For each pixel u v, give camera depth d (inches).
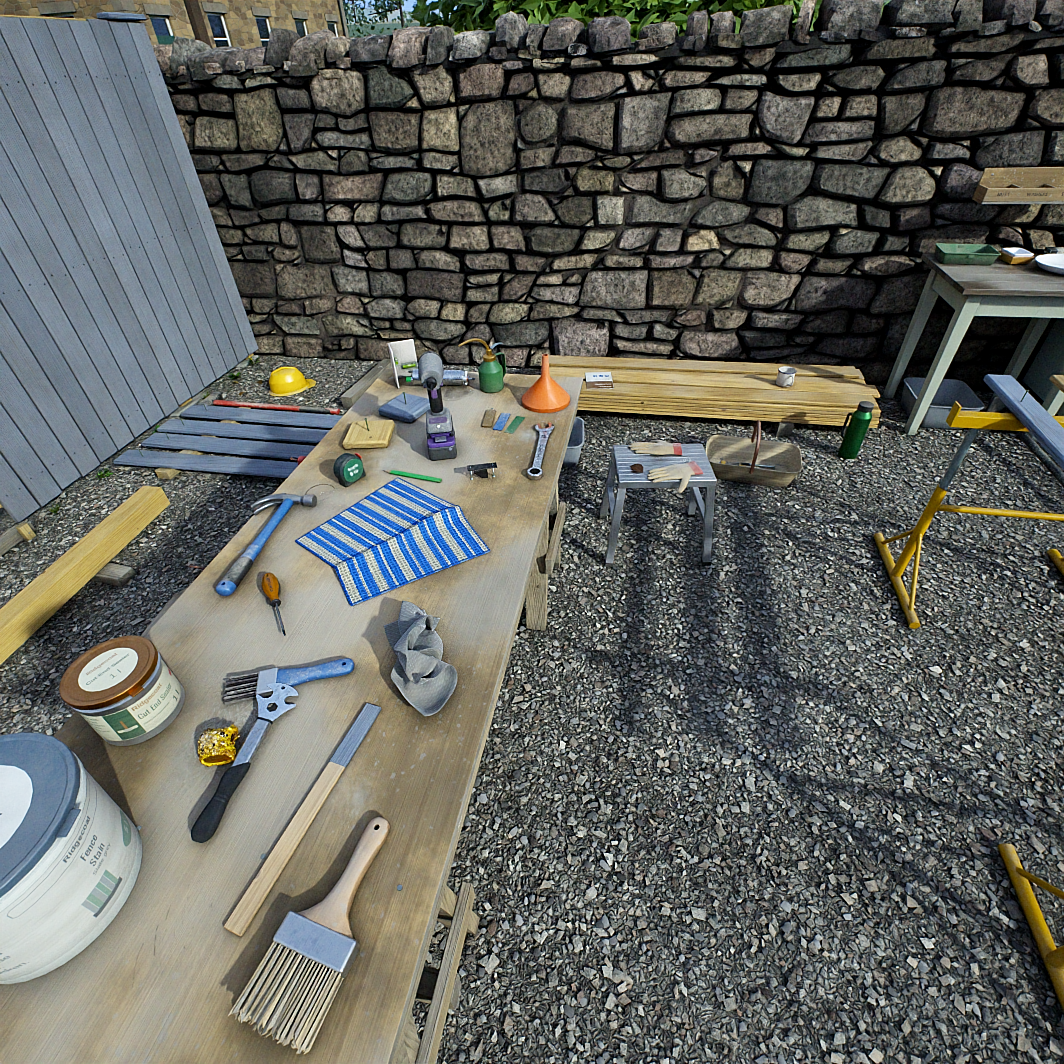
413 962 26.74
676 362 132.69
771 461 112.16
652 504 103.77
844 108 105.98
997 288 97.52
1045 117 100.40
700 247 125.04
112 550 95.52
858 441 109.46
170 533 103.51
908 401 123.56
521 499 54.28
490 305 144.04
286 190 135.18
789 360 136.78
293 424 128.50
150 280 126.20
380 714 37.00
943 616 81.31
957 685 72.58
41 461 107.26
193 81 124.80
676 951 52.52
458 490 55.84
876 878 56.33
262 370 157.17
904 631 79.59
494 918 55.10
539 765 66.70
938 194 112.85
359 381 142.61
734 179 116.68
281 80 123.29
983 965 50.75
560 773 65.81
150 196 124.03
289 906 28.74
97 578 93.32
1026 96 100.52
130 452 121.07
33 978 26.77
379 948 27.22
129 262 120.68
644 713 71.42
